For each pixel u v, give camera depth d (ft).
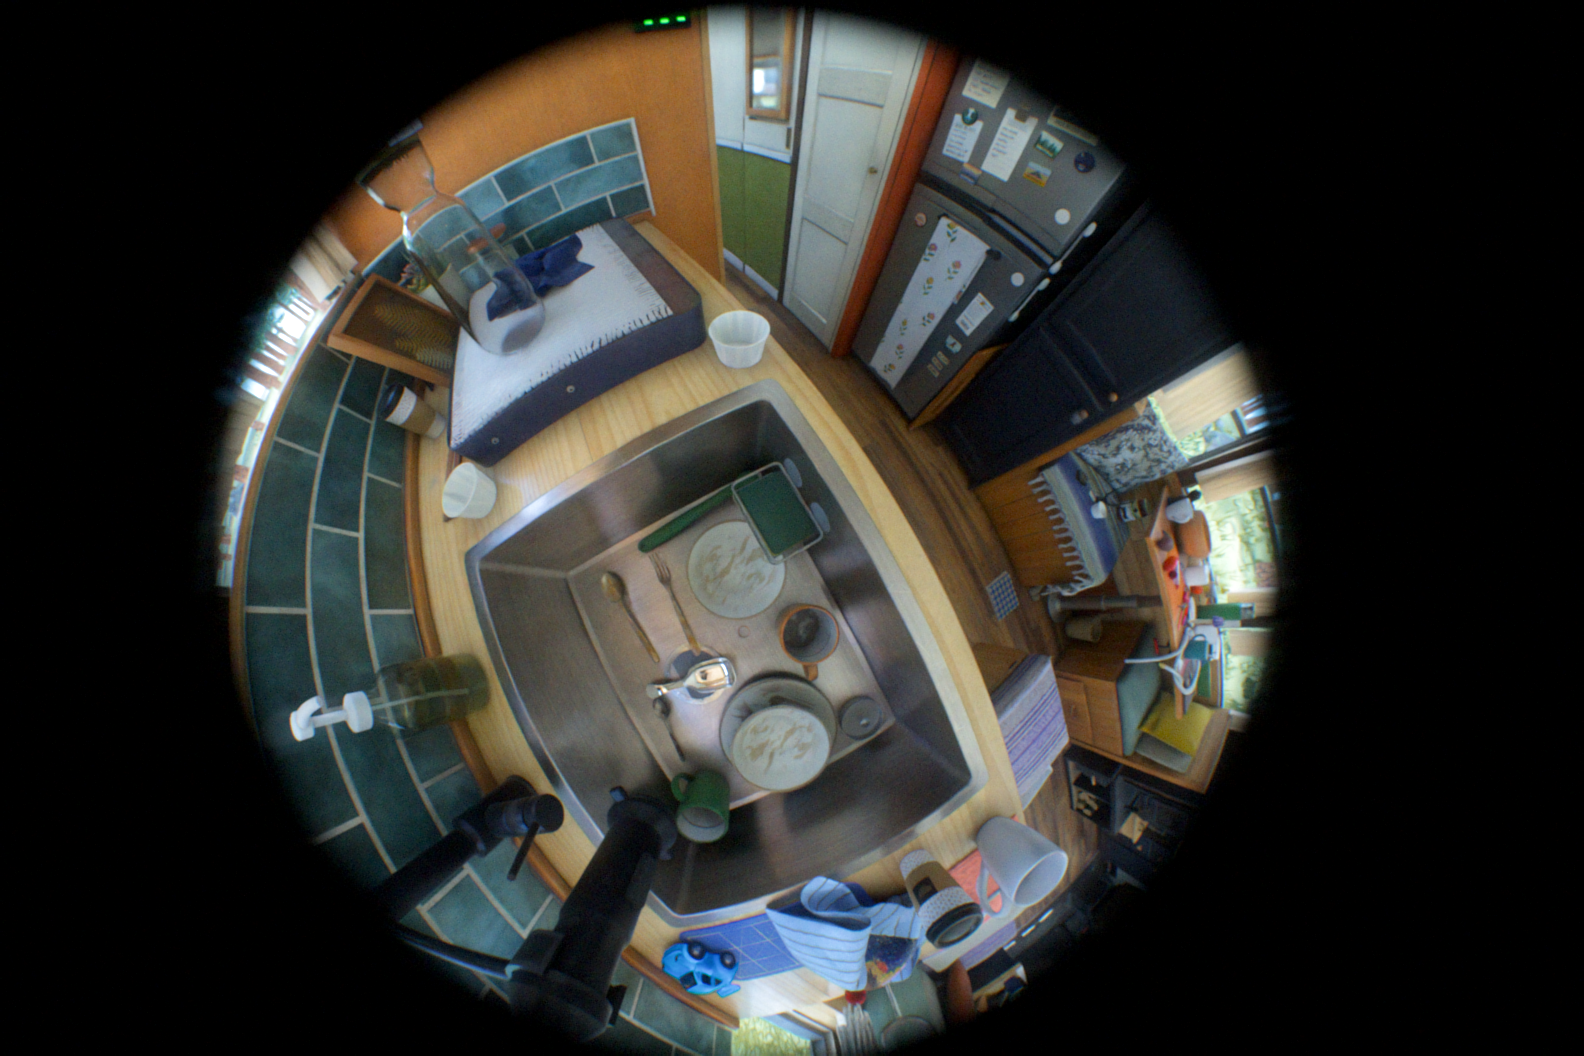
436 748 0.564
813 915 0.571
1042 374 1.981
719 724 1.279
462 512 0.769
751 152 2.351
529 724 0.746
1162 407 1.292
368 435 0.676
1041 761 1.796
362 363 0.611
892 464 4.131
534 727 0.749
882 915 0.497
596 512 1.113
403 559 0.784
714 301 1.103
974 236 1.416
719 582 1.461
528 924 0.343
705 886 0.722
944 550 3.860
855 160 1.585
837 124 1.294
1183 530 1.281
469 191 0.559
